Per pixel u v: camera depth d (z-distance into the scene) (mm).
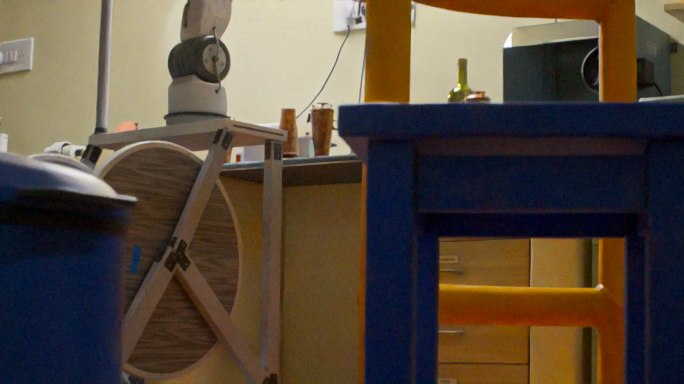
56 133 5063
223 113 3659
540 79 3905
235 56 4642
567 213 1246
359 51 4375
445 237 1263
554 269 3459
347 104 1003
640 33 3618
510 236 1251
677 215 982
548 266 3469
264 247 3558
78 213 776
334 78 4416
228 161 4194
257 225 4338
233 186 4242
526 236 1249
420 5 4270
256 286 4318
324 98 4429
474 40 4155
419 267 1248
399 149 1014
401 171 1012
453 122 991
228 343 3404
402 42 2367
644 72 3533
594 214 1243
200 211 3349
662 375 971
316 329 4356
